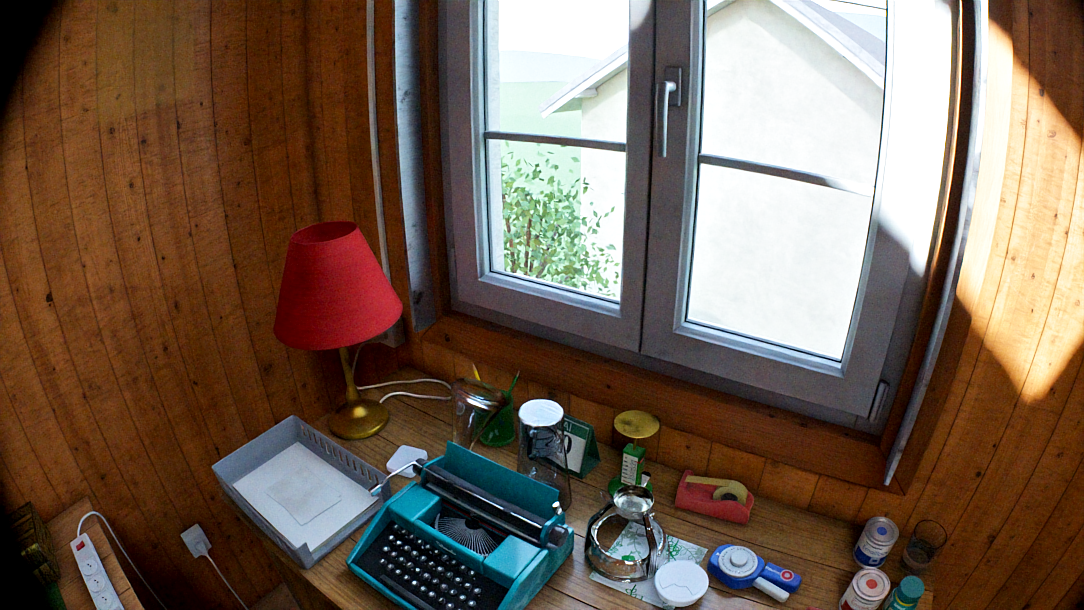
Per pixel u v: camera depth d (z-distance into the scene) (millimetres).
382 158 1256
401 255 1342
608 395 1136
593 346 1156
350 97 1241
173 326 1130
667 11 795
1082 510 633
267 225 1335
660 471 1129
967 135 603
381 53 1137
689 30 791
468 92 1057
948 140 651
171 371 1141
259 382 1413
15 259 674
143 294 1033
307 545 834
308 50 1268
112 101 822
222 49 1046
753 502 1011
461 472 980
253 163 1244
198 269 1170
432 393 1378
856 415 897
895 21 612
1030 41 489
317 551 884
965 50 553
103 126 821
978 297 675
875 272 779
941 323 667
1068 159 519
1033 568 726
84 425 902
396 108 1058
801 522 969
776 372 938
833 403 896
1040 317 628
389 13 1082
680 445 1109
